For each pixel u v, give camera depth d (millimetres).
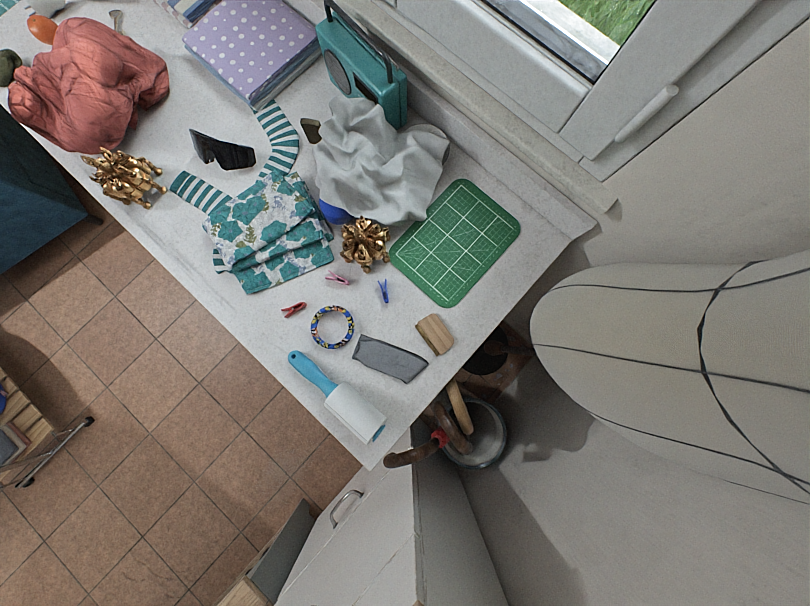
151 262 1458
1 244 1246
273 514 1300
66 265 1458
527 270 544
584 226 500
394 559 479
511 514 717
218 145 526
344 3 486
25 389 1378
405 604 375
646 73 287
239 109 591
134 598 1258
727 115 282
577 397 438
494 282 541
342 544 735
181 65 606
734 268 257
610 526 506
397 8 435
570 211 497
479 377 1376
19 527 1298
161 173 571
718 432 251
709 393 238
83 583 1267
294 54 566
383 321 533
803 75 233
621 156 385
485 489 879
